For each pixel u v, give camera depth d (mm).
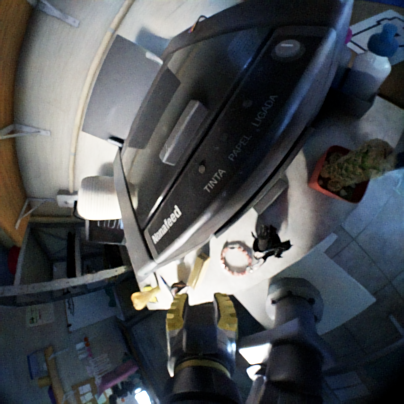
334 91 71
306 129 98
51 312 512
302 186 127
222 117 64
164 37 248
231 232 202
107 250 609
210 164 67
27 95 151
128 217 153
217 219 81
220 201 60
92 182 226
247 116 52
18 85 120
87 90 242
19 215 227
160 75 150
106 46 192
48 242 484
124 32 192
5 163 154
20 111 158
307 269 175
